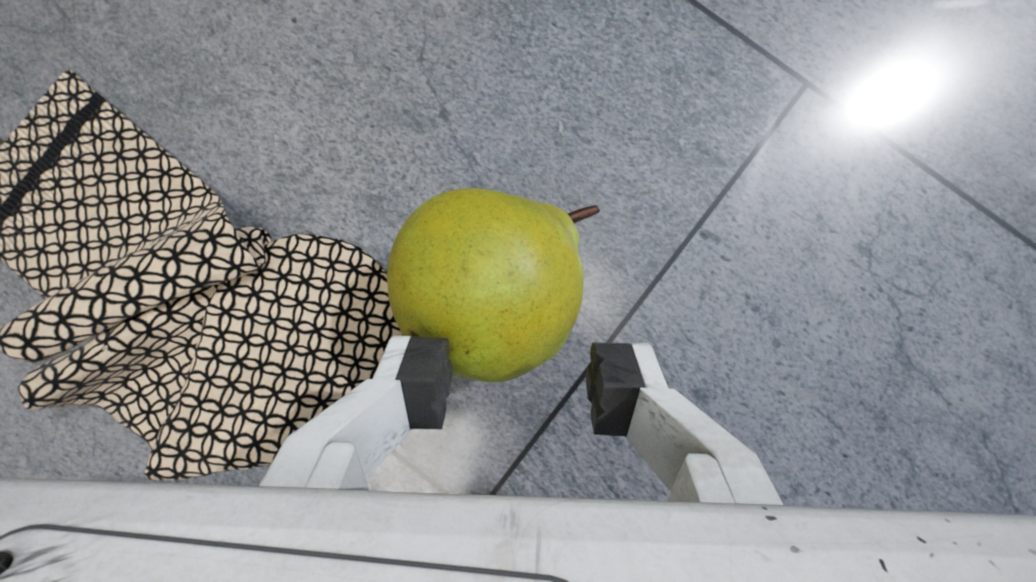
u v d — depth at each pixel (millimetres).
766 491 69
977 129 173
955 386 172
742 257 176
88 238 184
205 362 176
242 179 184
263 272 179
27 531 54
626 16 179
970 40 173
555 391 178
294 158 184
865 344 174
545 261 116
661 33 178
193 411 171
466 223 114
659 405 85
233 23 185
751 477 71
